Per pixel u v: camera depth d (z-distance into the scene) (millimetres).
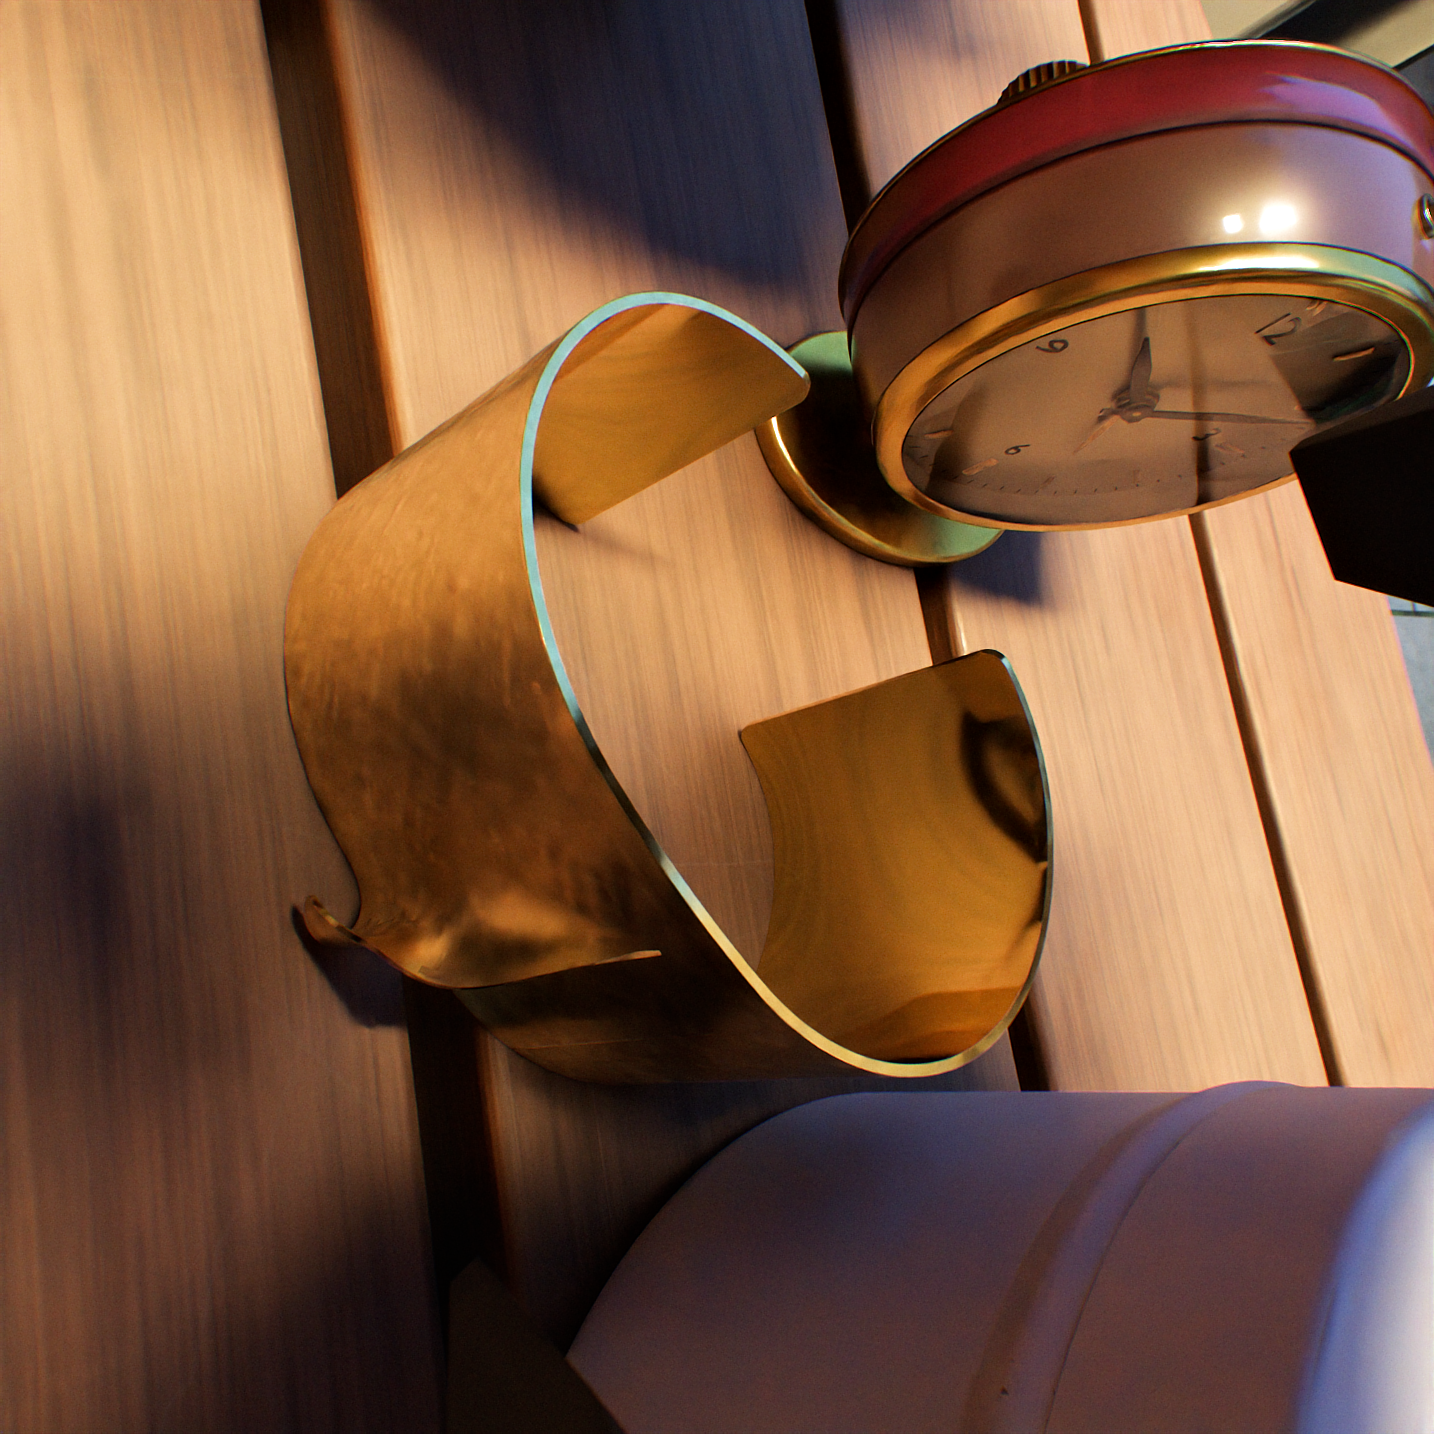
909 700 123
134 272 105
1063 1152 95
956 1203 94
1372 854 243
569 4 147
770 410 108
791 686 146
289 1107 98
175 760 98
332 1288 98
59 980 90
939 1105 115
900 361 131
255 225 113
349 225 123
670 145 153
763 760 138
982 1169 97
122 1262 89
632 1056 103
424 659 90
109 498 99
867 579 160
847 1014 117
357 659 97
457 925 96
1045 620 186
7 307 98
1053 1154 96
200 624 102
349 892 105
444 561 88
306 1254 97
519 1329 51
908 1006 112
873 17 190
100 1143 89
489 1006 107
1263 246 114
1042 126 119
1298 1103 92
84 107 106
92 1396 86
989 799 118
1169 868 193
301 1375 95
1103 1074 170
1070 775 181
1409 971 242
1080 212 116
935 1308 86
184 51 113
